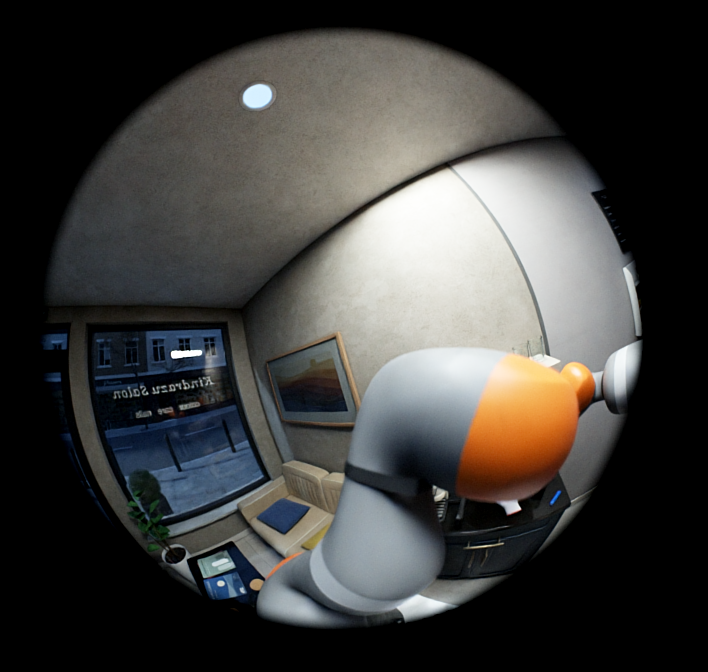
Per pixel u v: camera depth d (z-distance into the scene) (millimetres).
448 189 643
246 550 555
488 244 575
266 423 1668
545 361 355
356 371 1013
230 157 401
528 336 485
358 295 996
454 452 72
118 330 731
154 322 1048
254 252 1089
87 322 399
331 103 290
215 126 234
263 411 1696
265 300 1569
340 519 94
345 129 425
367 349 970
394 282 870
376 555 54
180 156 265
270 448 1565
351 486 115
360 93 249
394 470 106
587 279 230
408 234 807
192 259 861
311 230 1071
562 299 357
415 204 765
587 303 246
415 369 135
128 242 418
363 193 843
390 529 72
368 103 298
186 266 886
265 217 827
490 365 87
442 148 512
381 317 918
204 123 197
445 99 210
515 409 57
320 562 60
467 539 207
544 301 426
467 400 82
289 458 1486
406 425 108
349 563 52
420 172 703
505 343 557
